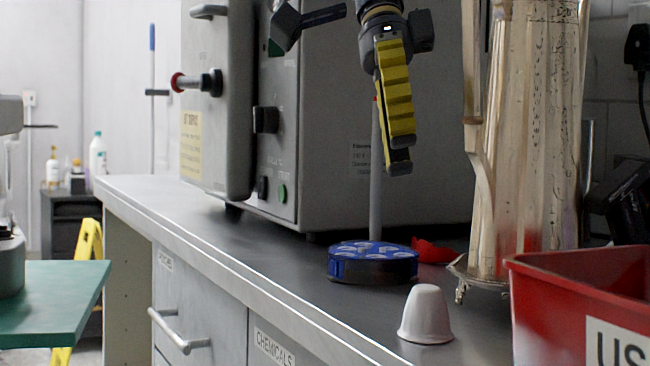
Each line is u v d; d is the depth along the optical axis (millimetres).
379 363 587
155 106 3624
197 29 1170
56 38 5400
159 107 3556
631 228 682
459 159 1065
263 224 1126
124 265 1736
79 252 3254
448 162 1056
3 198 4453
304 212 953
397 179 1017
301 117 944
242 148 1060
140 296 1758
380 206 909
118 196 1464
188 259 1045
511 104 666
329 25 953
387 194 1011
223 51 1062
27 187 5371
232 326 951
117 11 4391
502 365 551
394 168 674
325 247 967
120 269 1732
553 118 664
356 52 974
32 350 3825
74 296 880
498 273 667
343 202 979
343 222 981
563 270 530
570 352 452
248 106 1061
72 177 3748
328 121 961
